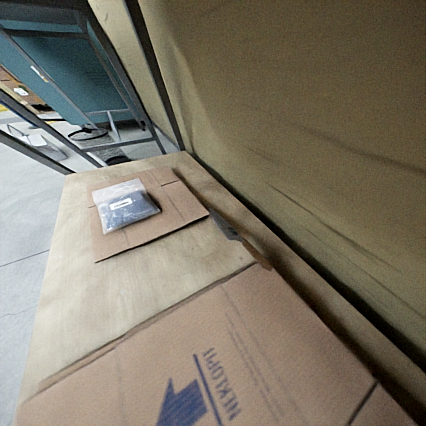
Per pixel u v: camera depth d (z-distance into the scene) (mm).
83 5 379
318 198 263
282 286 272
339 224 256
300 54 167
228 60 257
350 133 169
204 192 524
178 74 447
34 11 621
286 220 399
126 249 336
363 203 201
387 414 173
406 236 180
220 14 221
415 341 261
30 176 915
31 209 710
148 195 469
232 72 265
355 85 144
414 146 134
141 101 1431
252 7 180
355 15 121
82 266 333
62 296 290
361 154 172
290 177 292
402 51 112
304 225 343
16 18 731
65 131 1513
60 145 1258
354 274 295
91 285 305
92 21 406
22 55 828
